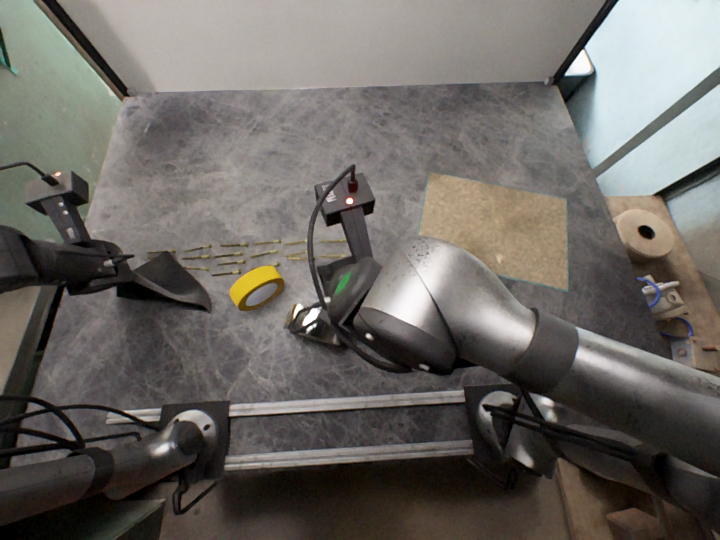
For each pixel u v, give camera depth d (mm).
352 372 591
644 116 1165
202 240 691
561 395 130
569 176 770
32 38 1186
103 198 729
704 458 107
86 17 673
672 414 110
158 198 731
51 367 587
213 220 711
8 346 660
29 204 407
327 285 358
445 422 561
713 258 959
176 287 643
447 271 150
